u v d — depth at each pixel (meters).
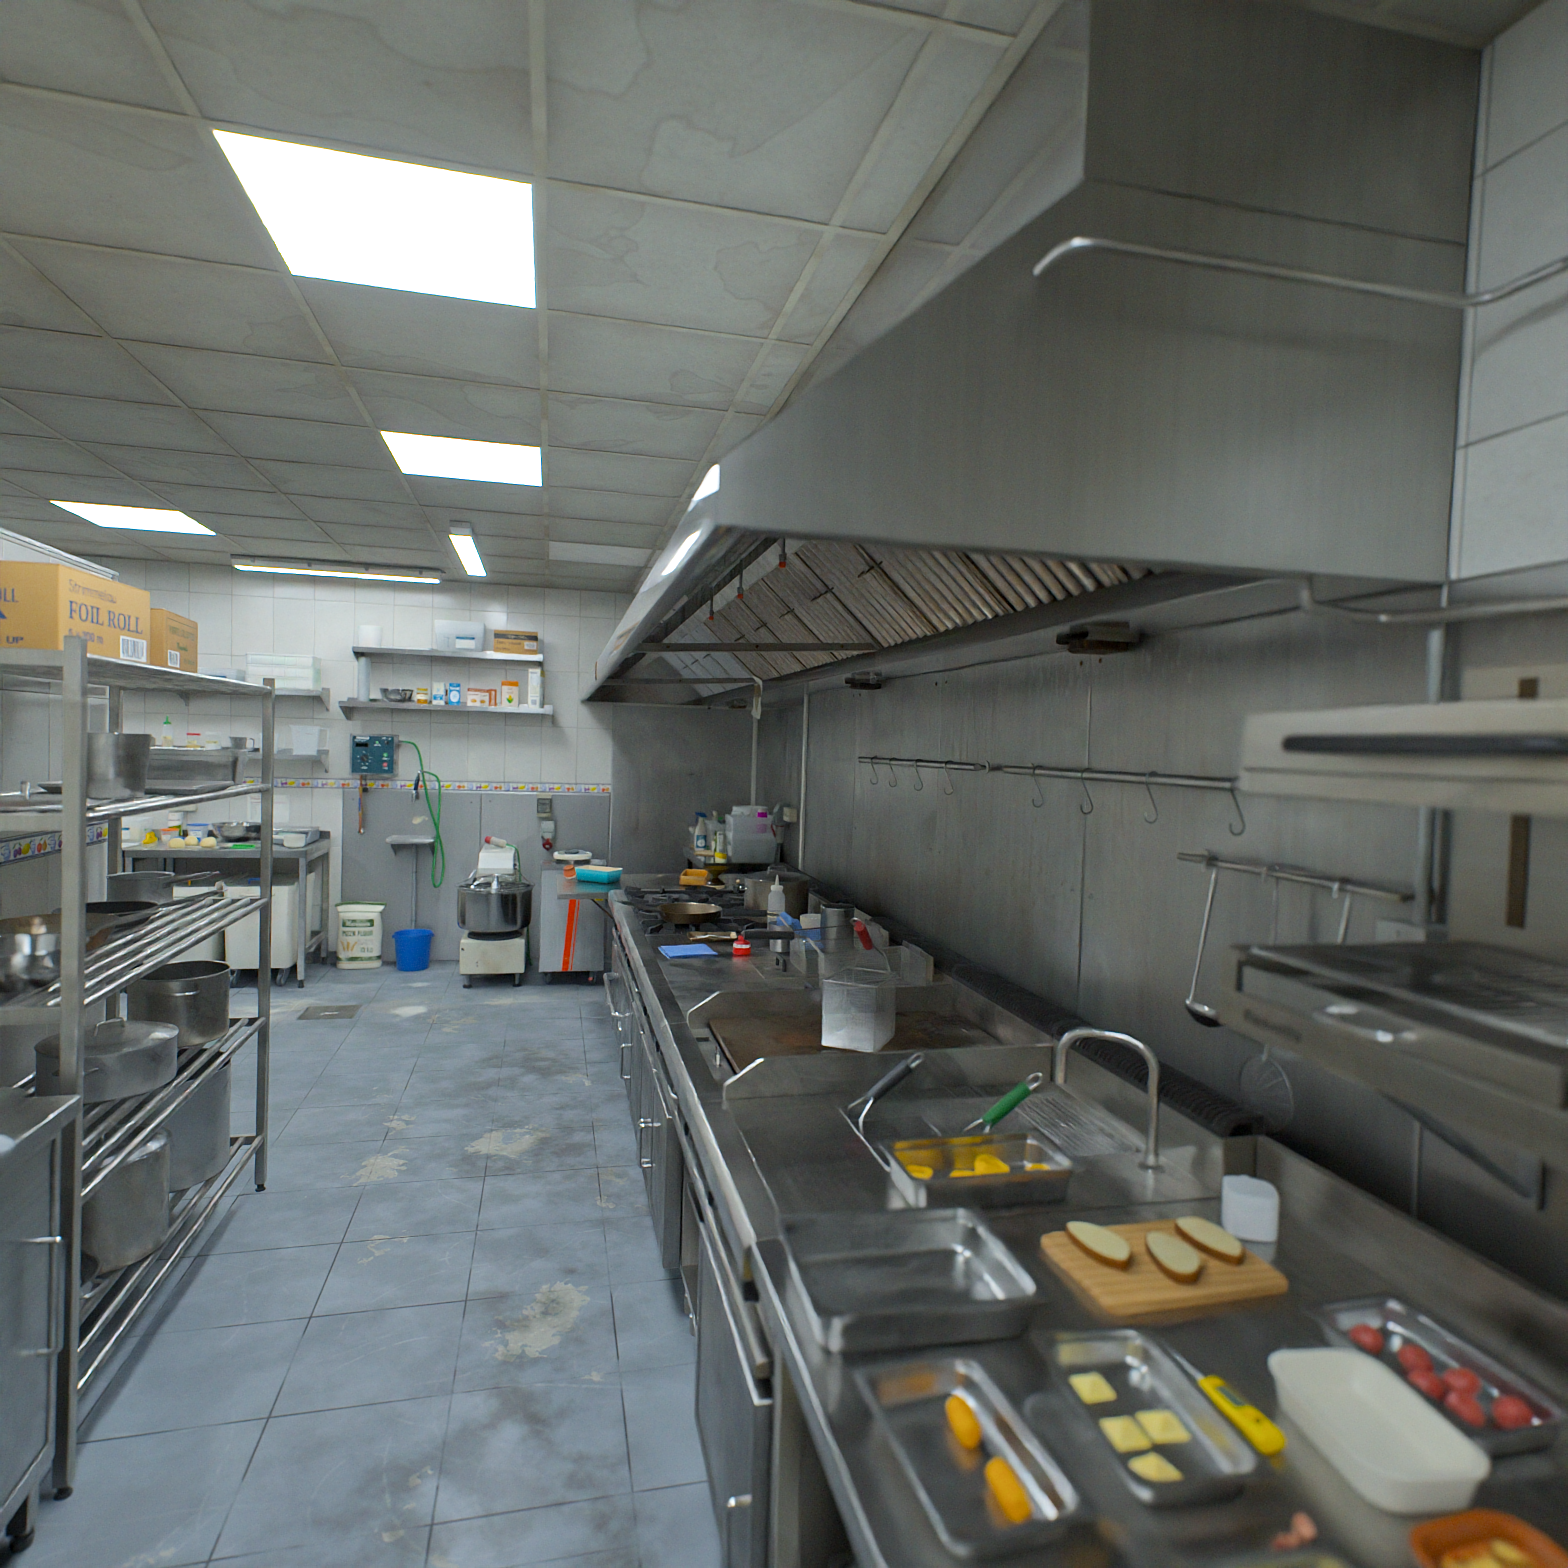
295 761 6.782
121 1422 2.310
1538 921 1.292
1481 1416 1.157
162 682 2.917
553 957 6.373
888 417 1.319
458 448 3.750
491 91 1.682
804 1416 1.575
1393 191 1.494
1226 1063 2.015
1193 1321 1.359
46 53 1.637
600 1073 4.772
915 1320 1.266
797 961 3.515
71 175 1.992
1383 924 1.573
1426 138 1.504
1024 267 1.357
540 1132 4.039
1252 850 1.954
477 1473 2.175
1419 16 1.461
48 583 2.160
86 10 1.535
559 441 3.624
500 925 6.241
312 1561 1.939
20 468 4.293
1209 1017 1.962
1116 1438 1.113
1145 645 2.319
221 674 6.394
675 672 7.290
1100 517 1.400
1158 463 1.419
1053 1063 2.322
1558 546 1.380
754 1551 1.567
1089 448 1.392
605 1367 2.547
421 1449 2.243
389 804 6.937
